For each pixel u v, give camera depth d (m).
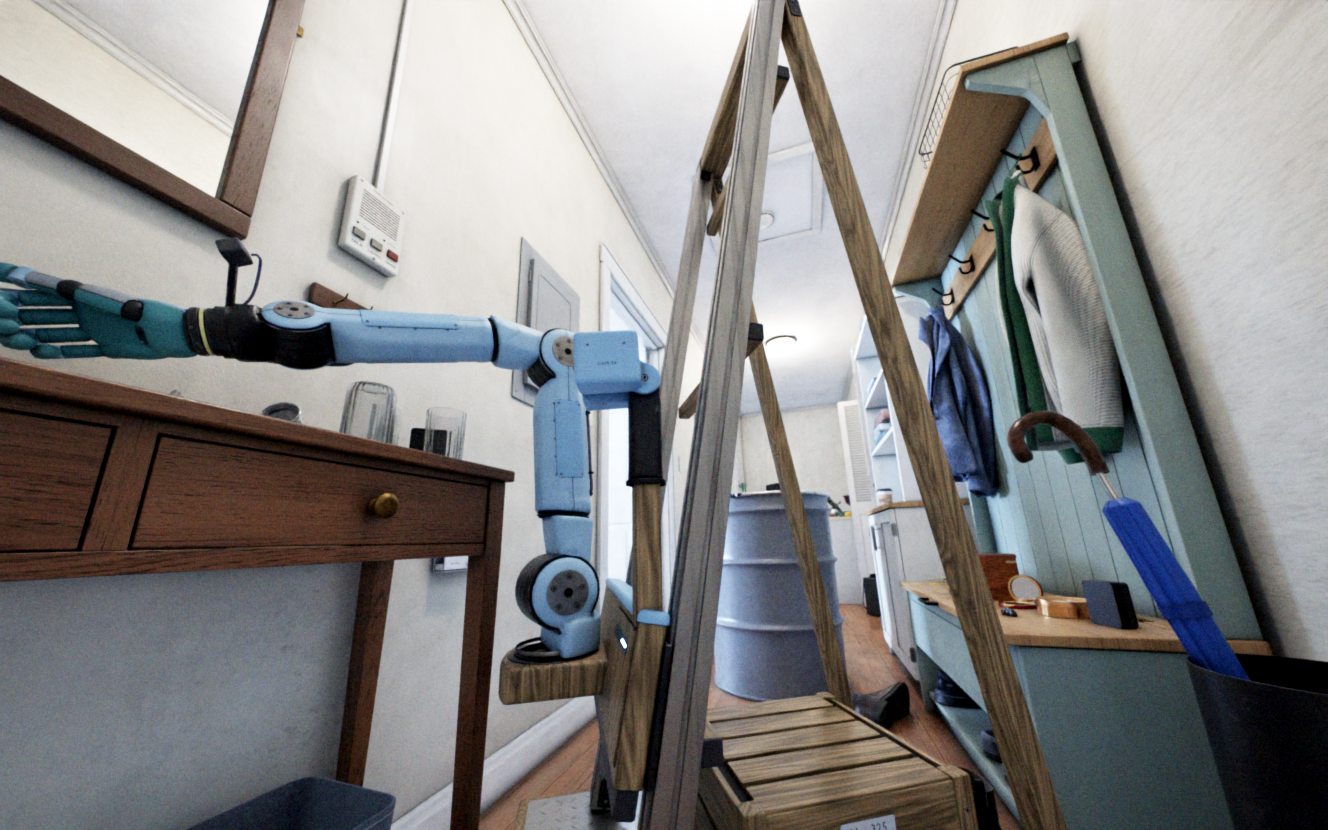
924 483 0.625
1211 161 0.715
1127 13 0.846
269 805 0.617
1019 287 0.990
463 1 1.305
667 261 3.008
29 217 0.507
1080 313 0.933
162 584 0.581
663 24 1.627
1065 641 0.759
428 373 1.042
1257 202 0.653
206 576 0.624
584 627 0.662
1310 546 0.630
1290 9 0.589
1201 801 0.671
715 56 1.740
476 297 1.231
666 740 0.441
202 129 0.660
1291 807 0.455
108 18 0.576
